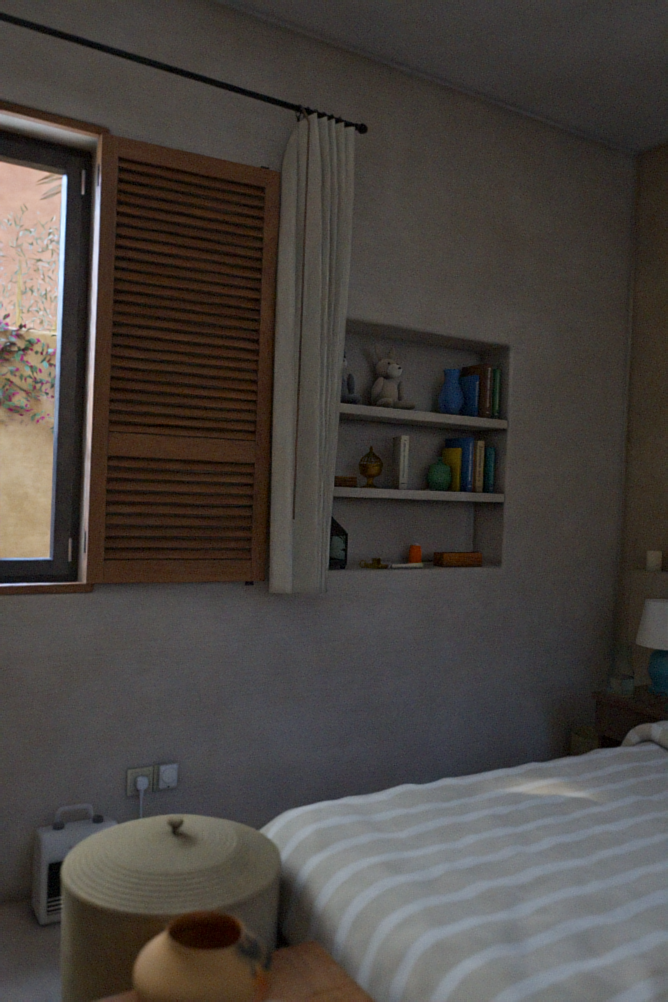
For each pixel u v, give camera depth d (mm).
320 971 1315
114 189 2413
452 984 1190
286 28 2723
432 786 1918
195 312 2589
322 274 2593
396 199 2970
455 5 2577
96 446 2410
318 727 2867
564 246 3410
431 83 3035
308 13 2652
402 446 3059
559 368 3416
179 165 2495
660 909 1396
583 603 3531
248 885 1409
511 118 3240
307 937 1472
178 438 2517
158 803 2574
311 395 2587
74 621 2424
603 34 2705
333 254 2595
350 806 1777
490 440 3373
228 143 2630
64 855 2262
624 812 1831
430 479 3213
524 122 3276
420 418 3059
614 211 3558
